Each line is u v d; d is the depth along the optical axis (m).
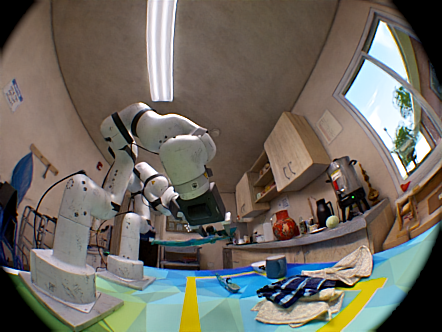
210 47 0.999
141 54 0.968
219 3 0.637
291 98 1.441
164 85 1.227
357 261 0.143
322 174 1.063
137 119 0.292
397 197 0.263
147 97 1.390
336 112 0.877
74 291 0.058
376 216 0.262
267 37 0.884
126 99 1.362
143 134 0.270
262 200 1.944
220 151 2.276
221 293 0.296
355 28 0.326
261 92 1.406
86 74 0.946
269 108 1.587
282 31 0.804
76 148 1.419
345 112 0.773
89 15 0.406
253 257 1.167
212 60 1.111
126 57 0.953
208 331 0.098
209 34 0.892
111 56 0.892
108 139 0.298
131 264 0.322
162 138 0.280
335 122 0.900
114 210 0.278
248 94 1.434
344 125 0.801
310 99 1.212
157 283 0.353
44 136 0.747
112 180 0.324
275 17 0.697
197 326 0.114
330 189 0.937
